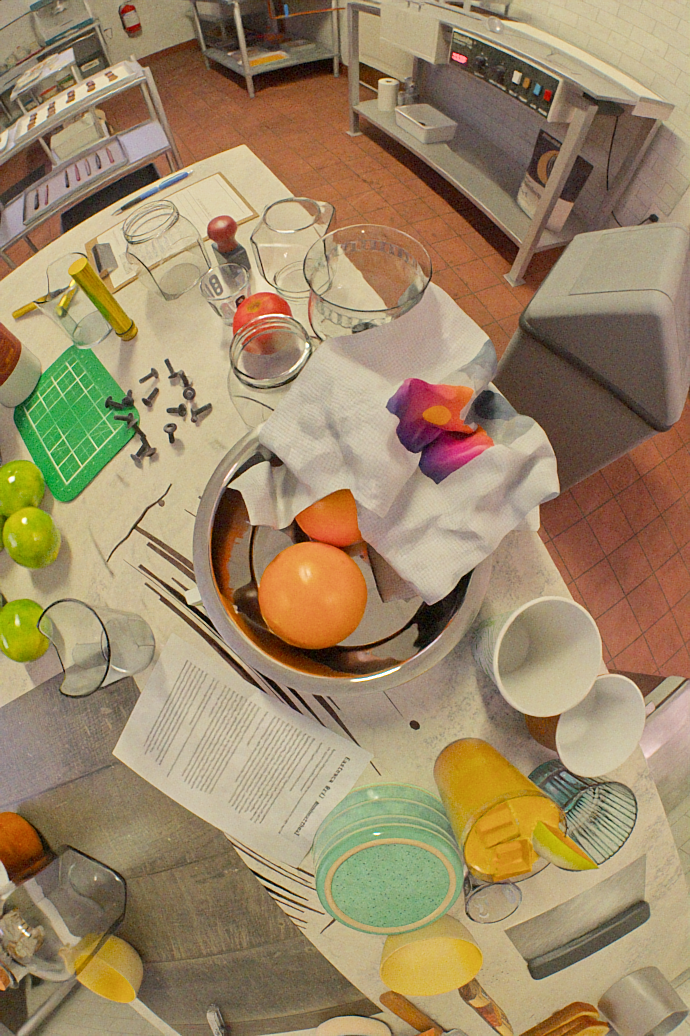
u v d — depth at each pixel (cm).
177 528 38.0
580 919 30.2
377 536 30.2
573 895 31.1
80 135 140.8
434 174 159.3
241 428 39.6
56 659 35.6
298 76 185.9
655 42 43.1
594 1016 23.6
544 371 81.4
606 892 30.8
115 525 38.0
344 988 28.9
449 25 67.1
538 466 28.1
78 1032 37.9
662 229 56.2
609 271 60.2
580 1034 20.7
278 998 28.3
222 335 41.5
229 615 29.1
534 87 69.0
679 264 51.4
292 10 150.5
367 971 29.6
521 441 27.9
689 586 125.8
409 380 26.0
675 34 33.7
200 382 40.6
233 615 29.6
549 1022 25.5
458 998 28.4
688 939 27.8
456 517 29.6
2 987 9.9
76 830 32.1
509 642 35.6
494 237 151.2
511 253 149.6
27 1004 44.0
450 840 27.7
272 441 29.0
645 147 81.4
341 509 30.1
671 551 128.0
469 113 140.6
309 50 165.1
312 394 27.7
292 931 30.6
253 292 42.5
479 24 66.5
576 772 25.7
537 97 71.4
